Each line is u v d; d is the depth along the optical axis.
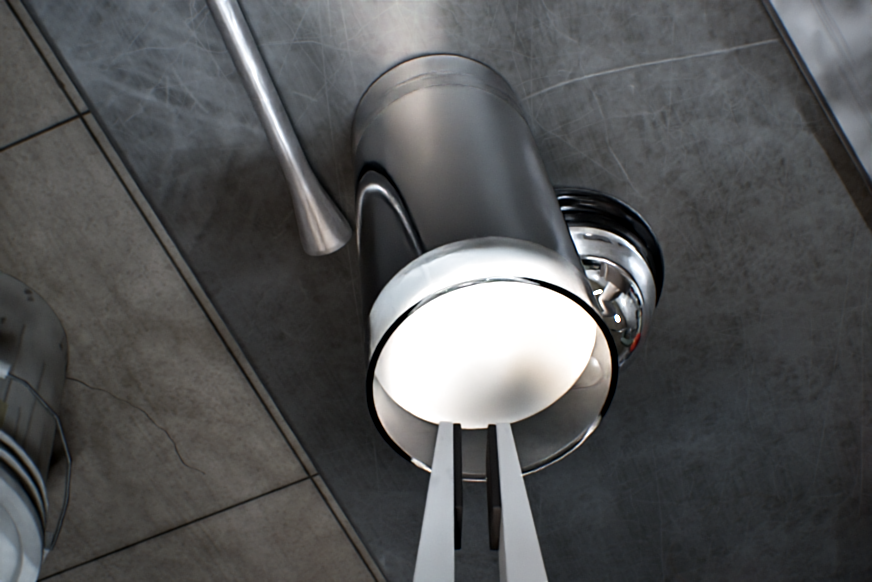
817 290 0.505
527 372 0.352
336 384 0.506
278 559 1.772
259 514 1.720
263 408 1.618
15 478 1.240
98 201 1.427
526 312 0.340
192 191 0.451
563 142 0.455
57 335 1.484
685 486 0.559
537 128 0.451
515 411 0.359
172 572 1.765
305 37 0.423
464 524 0.558
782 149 0.466
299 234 0.466
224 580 1.784
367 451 0.528
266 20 0.418
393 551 0.562
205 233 0.461
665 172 0.467
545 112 0.448
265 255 0.469
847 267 0.500
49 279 1.478
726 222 0.482
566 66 0.439
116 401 1.588
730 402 0.534
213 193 0.452
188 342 1.548
